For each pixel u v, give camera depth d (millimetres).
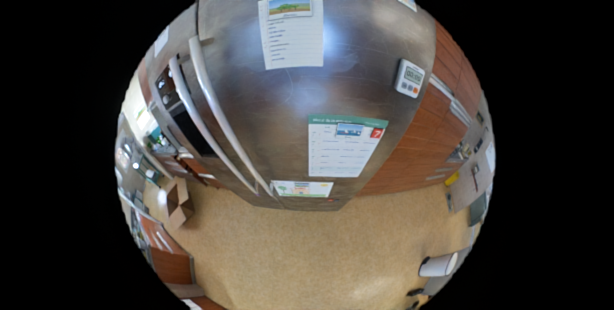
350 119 271
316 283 723
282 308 472
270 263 867
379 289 519
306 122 289
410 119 237
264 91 222
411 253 707
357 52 143
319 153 384
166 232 659
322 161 418
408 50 99
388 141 317
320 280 745
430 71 108
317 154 388
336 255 914
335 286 678
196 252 749
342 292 611
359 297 514
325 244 998
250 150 387
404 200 1172
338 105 244
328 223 1132
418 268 493
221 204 1237
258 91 221
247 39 123
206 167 527
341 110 254
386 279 592
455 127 299
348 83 199
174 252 392
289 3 67
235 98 229
